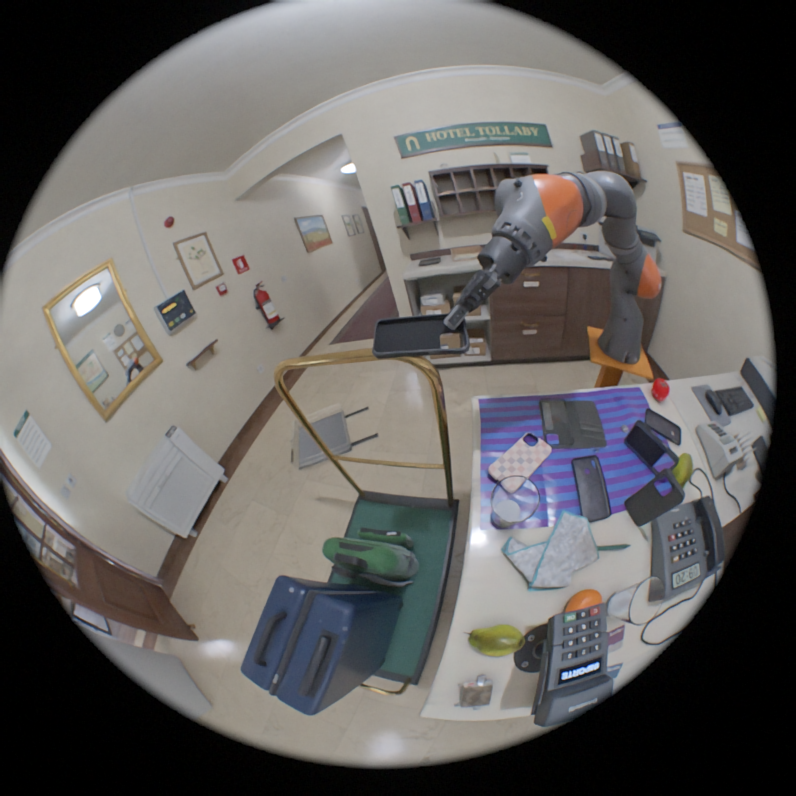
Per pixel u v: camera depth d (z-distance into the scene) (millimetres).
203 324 1581
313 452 1561
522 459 391
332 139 1182
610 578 130
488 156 1025
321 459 1490
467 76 487
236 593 736
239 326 1978
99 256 517
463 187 1272
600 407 407
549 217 219
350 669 193
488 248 286
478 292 283
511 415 507
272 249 2330
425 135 1018
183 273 1315
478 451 465
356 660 223
